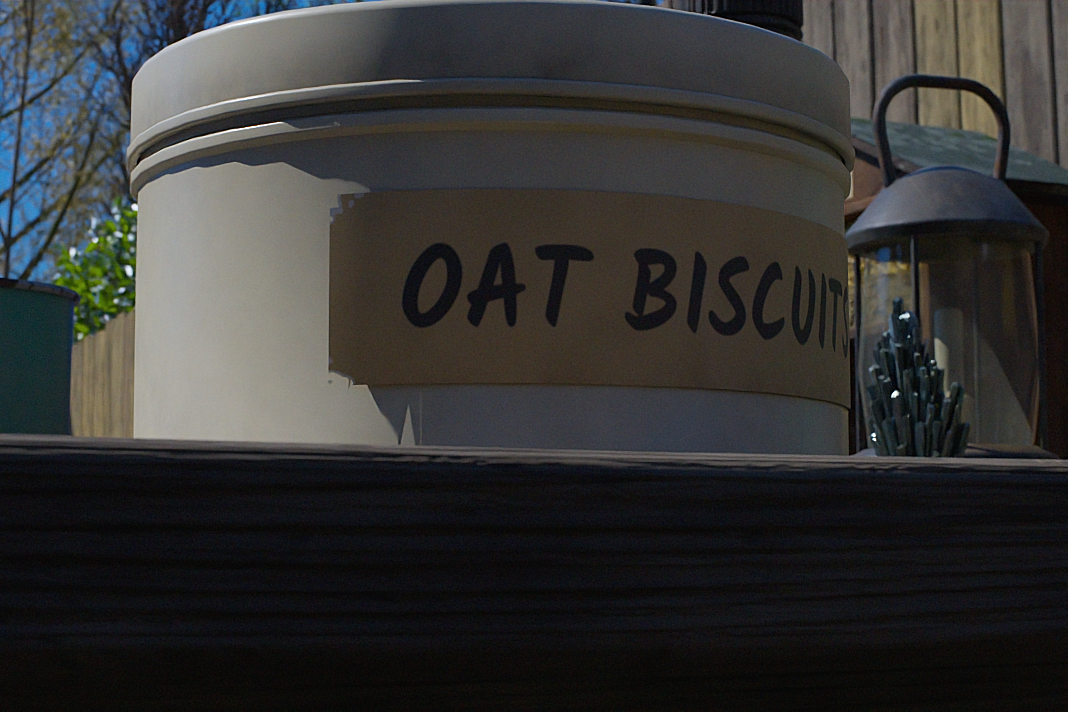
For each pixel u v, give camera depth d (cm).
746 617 22.7
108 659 20.1
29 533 19.8
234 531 20.6
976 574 23.9
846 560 23.2
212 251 34.4
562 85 32.7
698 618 22.5
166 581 20.3
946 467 24.0
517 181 32.7
